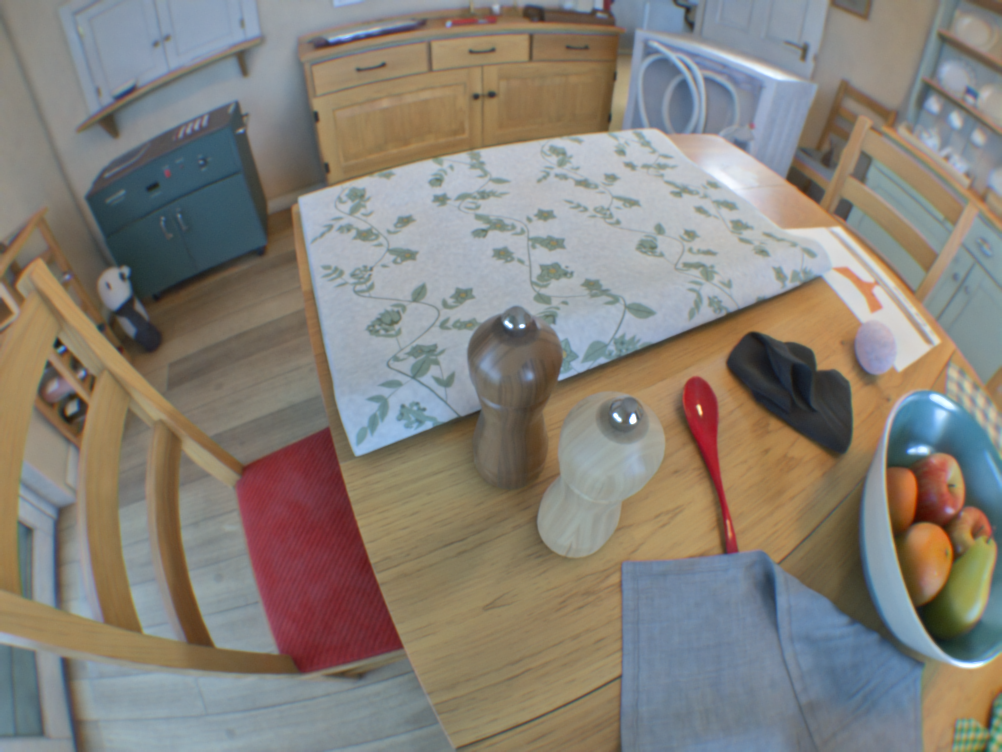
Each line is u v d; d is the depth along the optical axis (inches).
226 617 33.34
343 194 21.76
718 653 9.75
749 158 30.03
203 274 65.46
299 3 47.69
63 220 43.87
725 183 26.20
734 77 44.54
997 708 4.85
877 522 8.75
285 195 75.58
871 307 19.18
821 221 24.67
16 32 18.51
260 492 24.36
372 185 22.14
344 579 21.58
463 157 23.96
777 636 9.80
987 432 13.36
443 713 8.99
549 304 16.77
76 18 24.77
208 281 64.15
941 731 5.64
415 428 13.32
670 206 22.67
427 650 10.10
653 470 7.79
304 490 24.70
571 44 58.88
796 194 26.84
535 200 22.27
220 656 13.00
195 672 11.03
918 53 35.94
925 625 7.76
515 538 12.19
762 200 25.28
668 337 17.02
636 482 7.70
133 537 36.63
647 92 57.21
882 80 47.43
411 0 56.12
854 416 14.70
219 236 58.10
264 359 53.66
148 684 26.12
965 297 40.19
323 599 20.73
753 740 7.37
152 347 53.10
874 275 21.27
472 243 19.76
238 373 52.15
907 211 46.80
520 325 8.62
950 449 11.02
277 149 67.79
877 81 48.70
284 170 71.83
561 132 72.92
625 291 16.64
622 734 8.44
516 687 9.52
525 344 8.81
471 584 11.33
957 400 14.76
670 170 25.52
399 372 13.91
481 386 9.37
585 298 16.63
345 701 29.99
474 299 17.44
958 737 5.12
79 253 49.99
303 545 22.57
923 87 37.27
